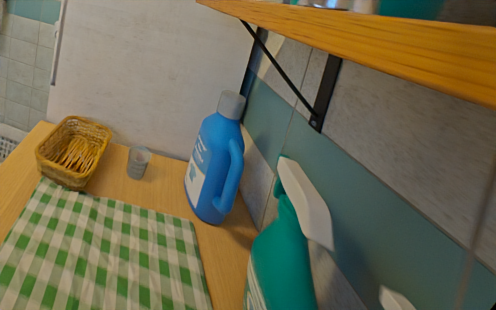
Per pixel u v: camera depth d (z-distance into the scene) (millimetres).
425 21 68
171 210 437
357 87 294
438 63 63
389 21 75
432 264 222
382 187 256
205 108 587
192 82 591
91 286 307
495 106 55
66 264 323
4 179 439
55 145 537
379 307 255
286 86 440
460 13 225
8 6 1403
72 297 296
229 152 402
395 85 256
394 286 244
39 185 420
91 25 635
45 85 1383
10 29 1409
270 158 435
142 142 626
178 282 328
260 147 477
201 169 439
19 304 285
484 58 57
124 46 621
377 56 76
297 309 253
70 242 347
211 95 582
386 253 250
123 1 615
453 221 213
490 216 197
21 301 287
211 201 417
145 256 349
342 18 92
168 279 329
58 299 292
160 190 482
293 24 127
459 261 209
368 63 79
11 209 385
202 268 349
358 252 273
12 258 320
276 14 149
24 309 282
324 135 329
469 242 205
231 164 385
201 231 407
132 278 323
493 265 193
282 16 141
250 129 538
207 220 420
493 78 56
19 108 1433
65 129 592
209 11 573
